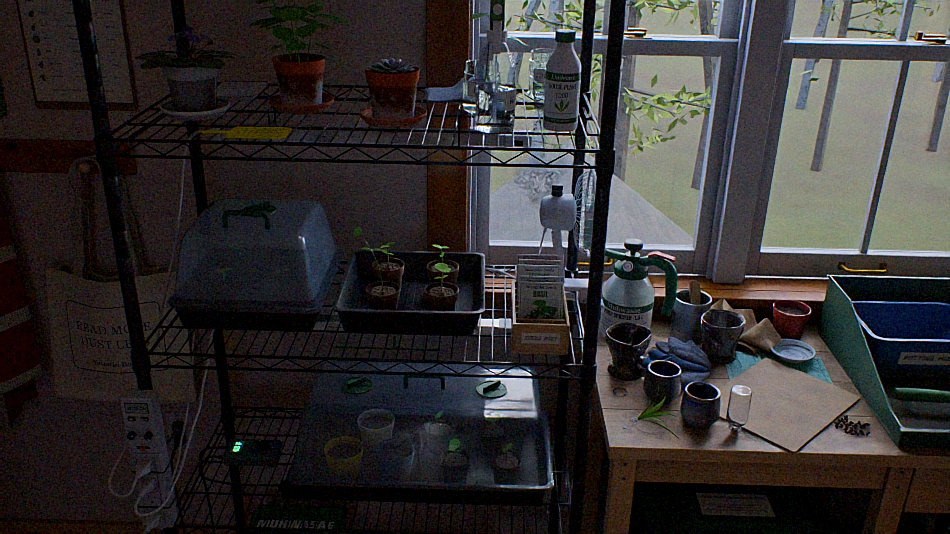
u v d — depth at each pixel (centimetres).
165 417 226.9
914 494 165.4
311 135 160.0
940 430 160.1
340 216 201.8
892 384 181.8
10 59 188.7
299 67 153.1
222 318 163.7
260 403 224.2
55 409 226.9
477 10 186.9
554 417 211.8
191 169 198.0
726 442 162.7
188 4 182.7
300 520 218.9
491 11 137.1
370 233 203.3
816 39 193.4
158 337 169.1
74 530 241.4
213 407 225.1
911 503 166.3
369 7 181.9
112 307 201.9
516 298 168.8
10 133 195.7
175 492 226.0
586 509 219.2
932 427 167.6
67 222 204.5
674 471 165.8
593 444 210.9
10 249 201.3
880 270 208.7
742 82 189.7
